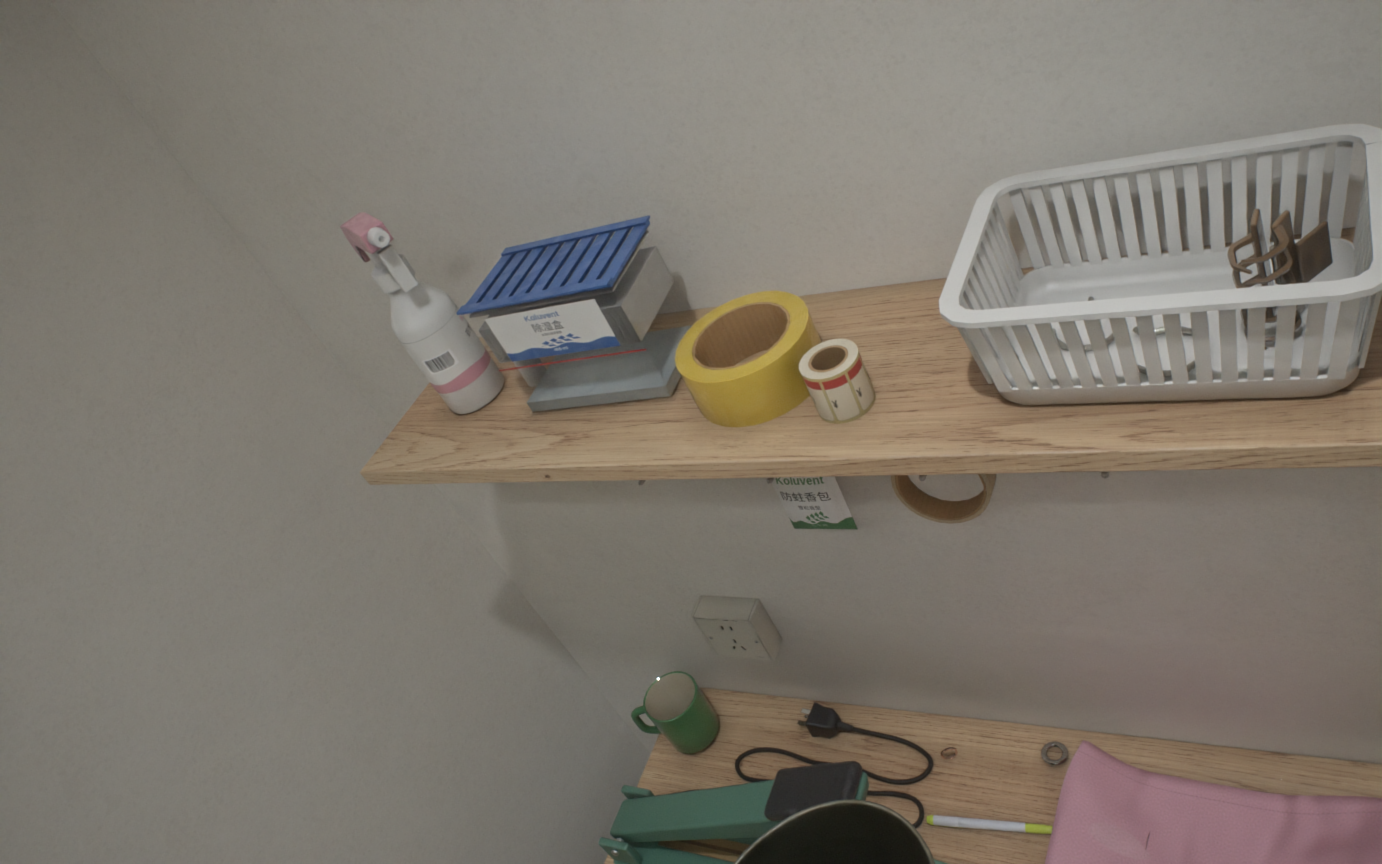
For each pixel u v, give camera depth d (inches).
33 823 34.30
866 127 27.47
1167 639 38.41
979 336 22.90
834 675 49.91
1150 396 22.55
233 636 41.05
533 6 28.58
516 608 55.84
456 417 36.29
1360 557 31.90
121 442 37.41
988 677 44.92
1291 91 22.74
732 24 26.72
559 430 32.67
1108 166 24.62
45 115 35.47
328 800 44.70
